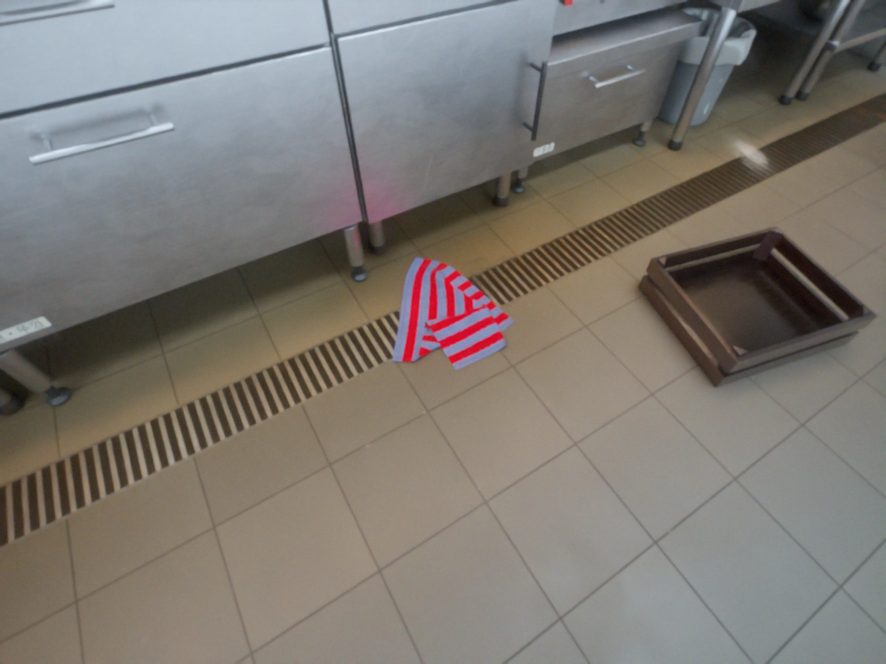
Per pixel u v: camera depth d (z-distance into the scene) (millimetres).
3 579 727
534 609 719
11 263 702
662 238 1243
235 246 884
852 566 766
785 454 881
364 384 952
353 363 1077
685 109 1400
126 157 689
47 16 518
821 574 757
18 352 811
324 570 744
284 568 745
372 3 736
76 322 818
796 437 903
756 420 923
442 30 822
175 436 960
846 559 772
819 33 1522
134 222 757
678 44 1283
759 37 2060
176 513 792
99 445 867
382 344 1111
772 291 1118
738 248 1136
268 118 759
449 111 943
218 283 1110
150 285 845
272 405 1007
